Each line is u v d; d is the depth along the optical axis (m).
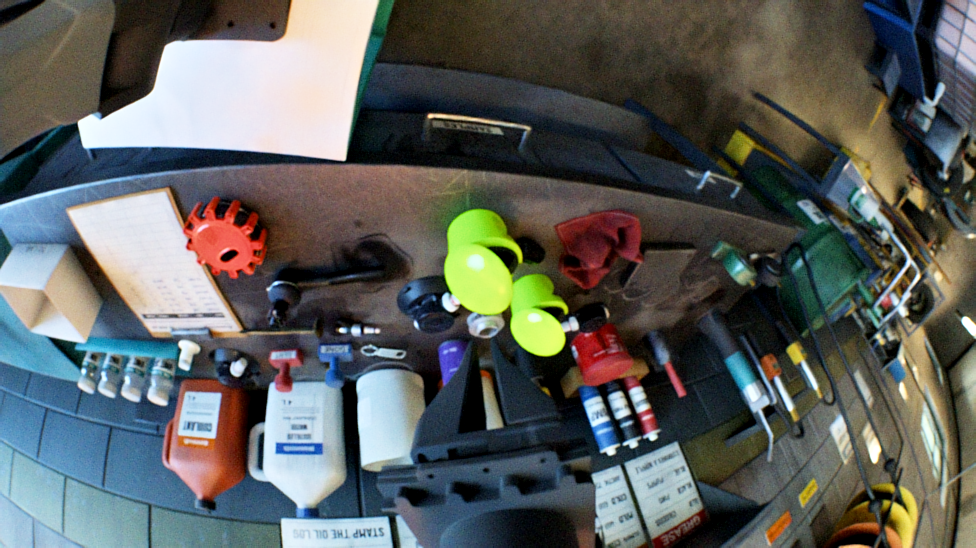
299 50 0.211
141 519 0.371
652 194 0.451
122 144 0.191
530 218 0.435
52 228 0.196
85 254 0.255
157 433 0.544
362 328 0.512
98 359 0.364
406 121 0.444
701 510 0.750
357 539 0.569
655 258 0.536
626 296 0.654
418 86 0.873
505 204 0.409
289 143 0.272
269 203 0.323
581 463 0.103
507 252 0.387
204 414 0.500
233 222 0.297
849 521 0.523
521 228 0.446
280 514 0.553
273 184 0.308
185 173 0.258
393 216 0.383
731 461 0.890
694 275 0.665
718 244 0.585
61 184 0.181
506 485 0.099
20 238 0.159
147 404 0.551
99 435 0.435
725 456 0.903
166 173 0.247
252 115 0.238
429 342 0.615
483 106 0.969
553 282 0.557
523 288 0.512
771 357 0.905
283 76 0.223
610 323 0.728
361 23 0.211
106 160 0.246
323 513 0.591
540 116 1.033
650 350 0.816
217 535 0.453
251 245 0.324
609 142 1.162
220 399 0.535
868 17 0.729
